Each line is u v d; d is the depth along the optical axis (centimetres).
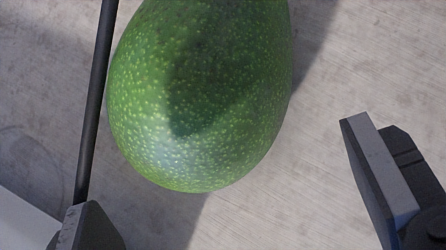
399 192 8.8
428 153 19.1
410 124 19.4
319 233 20.2
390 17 19.9
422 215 8.0
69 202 24.0
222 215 21.5
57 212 24.2
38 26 25.4
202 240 21.7
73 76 24.5
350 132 10.7
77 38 24.6
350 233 19.8
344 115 20.2
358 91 20.1
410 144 10.3
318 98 20.6
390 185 9.0
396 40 19.8
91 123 18.1
